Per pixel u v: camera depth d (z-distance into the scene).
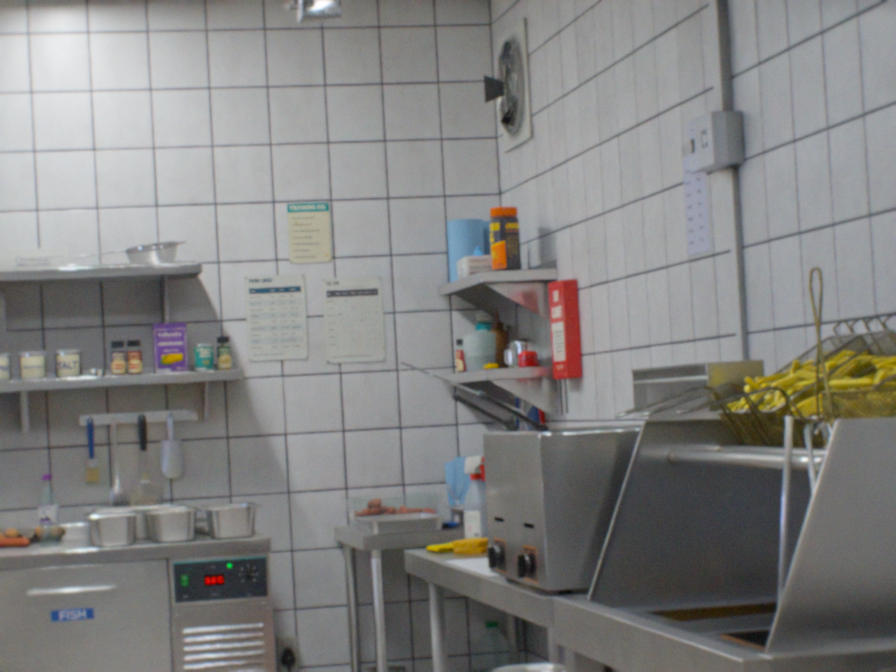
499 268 6.866
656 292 5.793
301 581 7.457
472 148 7.633
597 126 6.309
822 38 4.512
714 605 4.273
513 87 7.208
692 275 5.470
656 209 5.757
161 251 7.412
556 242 6.867
